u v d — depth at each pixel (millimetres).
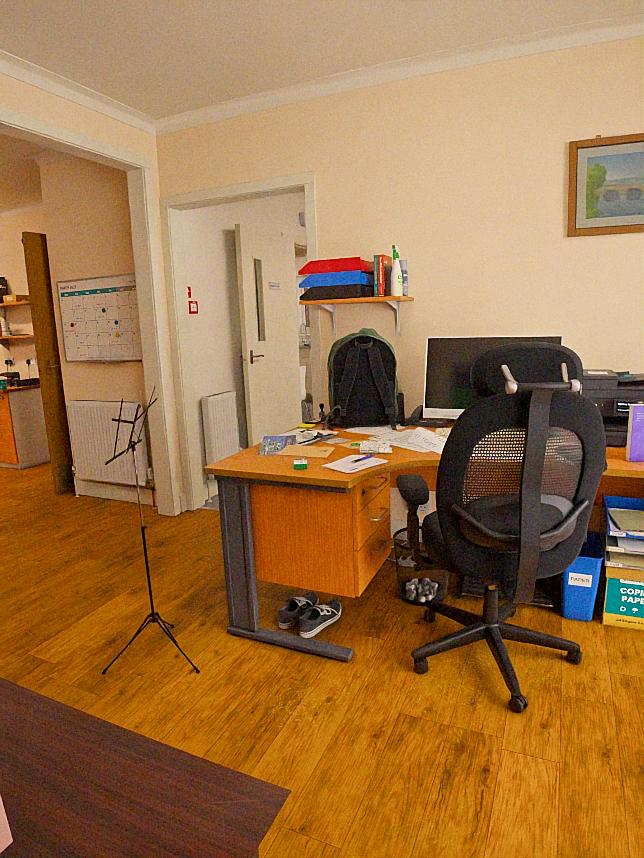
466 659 1956
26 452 5007
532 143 2421
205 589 2568
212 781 142
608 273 2401
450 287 2707
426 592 2394
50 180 3668
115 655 2050
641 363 2417
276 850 1238
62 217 3685
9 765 147
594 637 2044
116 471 3811
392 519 3076
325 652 1991
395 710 1709
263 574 2100
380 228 2793
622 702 1679
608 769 1421
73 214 3638
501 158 2488
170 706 1759
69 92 2621
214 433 3845
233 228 4090
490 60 2414
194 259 3673
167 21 2101
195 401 3656
